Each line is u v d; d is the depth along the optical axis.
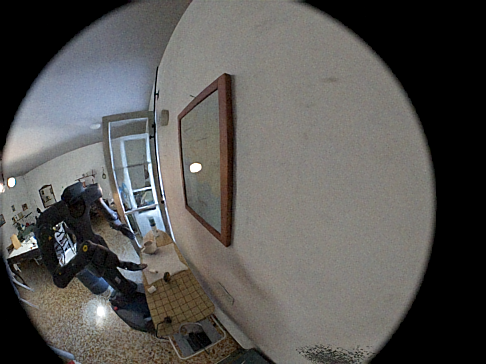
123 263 0.396
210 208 0.322
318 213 0.110
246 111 0.154
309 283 0.126
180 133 0.373
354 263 0.068
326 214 0.101
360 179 0.060
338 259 0.089
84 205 0.408
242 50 0.094
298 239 0.140
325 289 0.100
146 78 0.724
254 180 0.187
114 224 0.786
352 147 0.059
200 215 0.399
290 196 0.140
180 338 0.315
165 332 0.326
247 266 0.260
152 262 0.761
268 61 0.081
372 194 0.050
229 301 0.412
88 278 0.787
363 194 0.060
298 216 0.135
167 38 0.266
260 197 0.186
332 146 0.077
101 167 2.784
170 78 0.391
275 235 0.175
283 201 0.151
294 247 0.147
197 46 0.160
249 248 0.239
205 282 0.702
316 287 0.114
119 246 1.937
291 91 0.086
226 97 0.157
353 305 0.053
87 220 0.422
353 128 0.050
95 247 0.343
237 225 0.257
